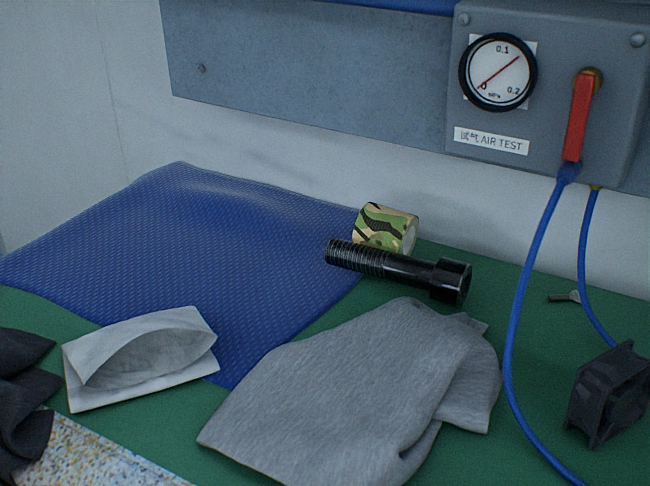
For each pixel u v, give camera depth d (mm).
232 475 468
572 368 552
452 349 509
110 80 886
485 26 500
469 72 522
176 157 891
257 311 620
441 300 614
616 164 498
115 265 687
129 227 749
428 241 717
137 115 891
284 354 535
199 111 831
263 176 828
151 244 719
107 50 863
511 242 695
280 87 696
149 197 800
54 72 936
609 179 506
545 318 606
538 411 513
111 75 881
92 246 718
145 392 528
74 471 472
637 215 616
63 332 600
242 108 735
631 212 617
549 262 684
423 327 549
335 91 664
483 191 684
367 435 455
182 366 544
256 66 699
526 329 594
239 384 522
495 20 494
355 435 459
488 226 700
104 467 474
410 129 642
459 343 513
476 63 516
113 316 616
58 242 723
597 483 458
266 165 817
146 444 492
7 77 995
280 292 644
